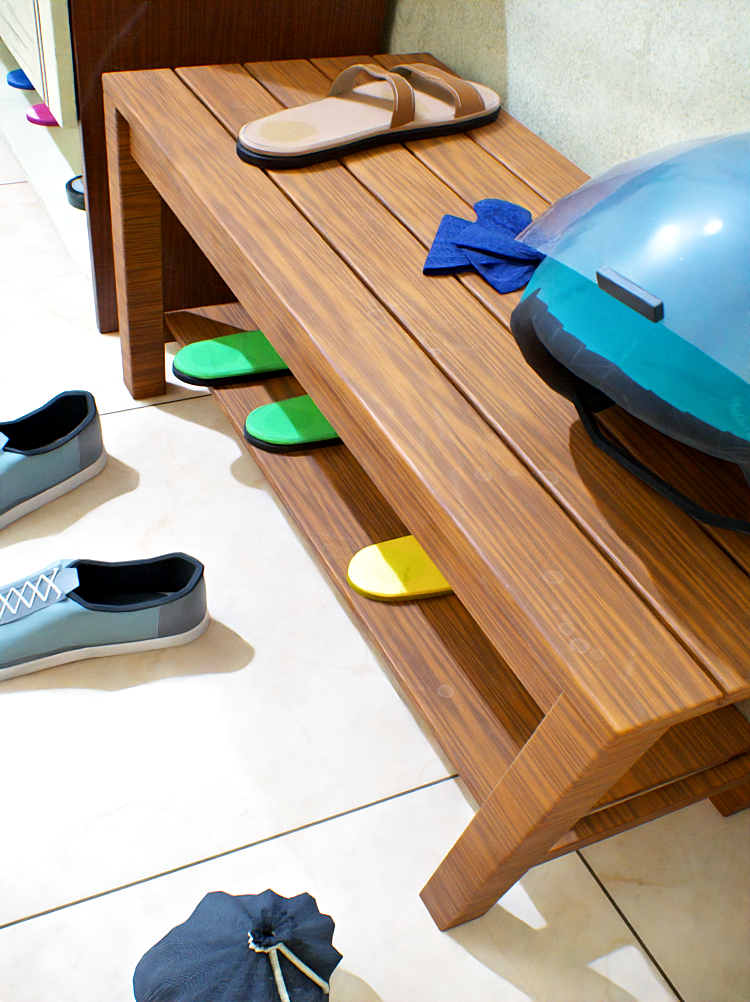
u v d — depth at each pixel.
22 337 1.282
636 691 0.489
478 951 0.807
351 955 0.794
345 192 0.793
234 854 0.842
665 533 0.567
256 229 0.740
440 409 0.620
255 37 1.042
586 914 0.839
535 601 0.522
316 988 0.667
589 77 0.853
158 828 0.850
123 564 0.942
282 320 0.689
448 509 0.562
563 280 0.456
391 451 0.599
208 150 0.817
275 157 0.797
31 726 0.903
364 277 0.713
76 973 0.759
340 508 0.955
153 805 0.864
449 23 1.005
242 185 0.783
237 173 0.795
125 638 0.942
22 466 1.015
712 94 0.743
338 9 1.051
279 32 1.048
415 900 0.831
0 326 1.293
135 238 1.023
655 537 0.564
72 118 1.040
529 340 0.519
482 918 0.827
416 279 0.717
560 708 0.514
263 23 1.032
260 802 0.878
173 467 1.150
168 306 1.309
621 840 0.890
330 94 0.870
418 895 0.835
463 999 0.779
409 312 0.688
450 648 0.856
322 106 0.855
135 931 0.787
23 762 0.877
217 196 0.767
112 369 1.258
